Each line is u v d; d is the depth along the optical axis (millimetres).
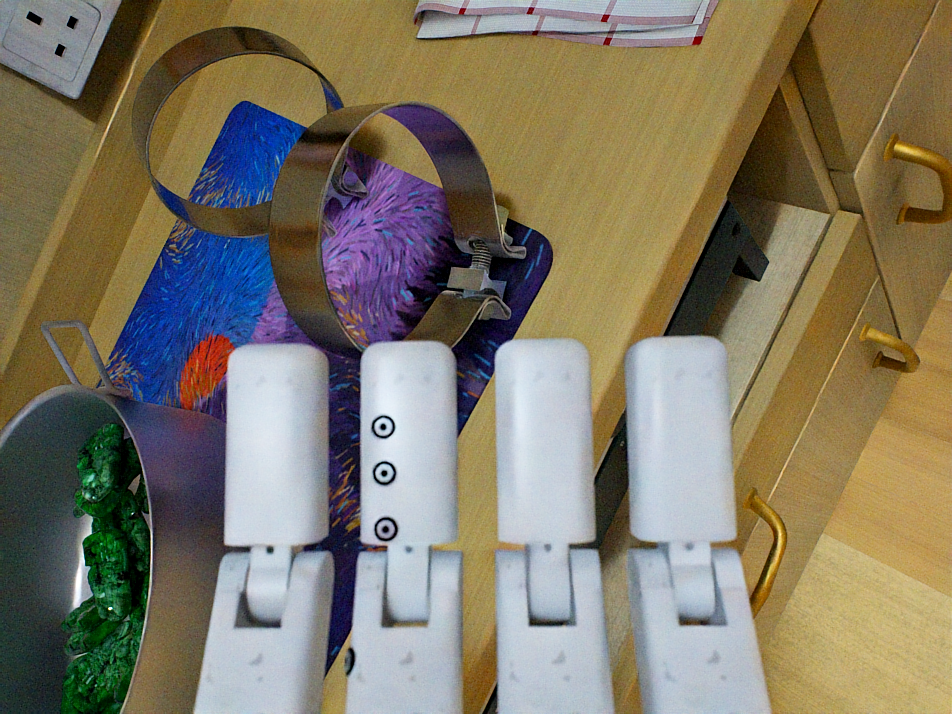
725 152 326
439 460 100
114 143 578
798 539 846
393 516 99
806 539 888
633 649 555
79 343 617
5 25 490
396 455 100
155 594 337
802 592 1035
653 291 326
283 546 102
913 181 611
